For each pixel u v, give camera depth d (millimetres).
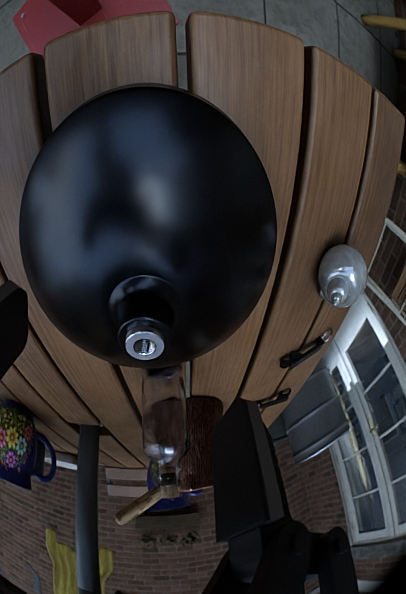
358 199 114
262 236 99
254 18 452
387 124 73
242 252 96
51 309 108
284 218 117
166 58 68
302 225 120
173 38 63
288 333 186
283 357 213
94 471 243
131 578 1074
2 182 83
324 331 201
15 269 115
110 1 383
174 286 92
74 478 1970
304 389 1453
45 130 80
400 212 739
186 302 98
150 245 82
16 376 193
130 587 971
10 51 378
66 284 91
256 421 52
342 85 68
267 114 83
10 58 396
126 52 64
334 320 193
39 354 168
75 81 67
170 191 76
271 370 226
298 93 76
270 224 100
